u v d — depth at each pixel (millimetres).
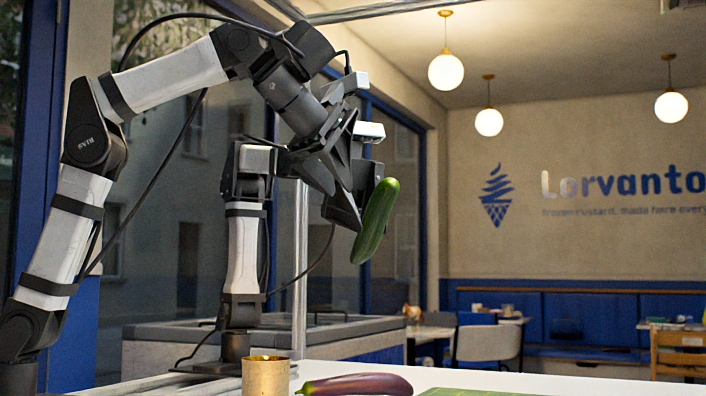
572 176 6002
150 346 2310
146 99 984
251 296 1442
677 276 5571
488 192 6286
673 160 5689
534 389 1435
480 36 4565
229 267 1472
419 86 5773
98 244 2369
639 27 4372
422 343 5467
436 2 1846
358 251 1109
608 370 5240
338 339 2403
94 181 959
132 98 979
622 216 5800
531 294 5950
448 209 6420
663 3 3918
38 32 2179
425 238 6121
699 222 5560
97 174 958
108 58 2449
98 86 973
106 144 951
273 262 3657
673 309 5488
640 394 1386
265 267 1525
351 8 1947
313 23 1994
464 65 5191
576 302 5790
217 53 978
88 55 2362
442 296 6175
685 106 4798
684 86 5692
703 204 5563
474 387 1453
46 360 2154
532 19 4256
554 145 6094
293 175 1239
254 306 1451
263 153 1371
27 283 940
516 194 6181
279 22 3657
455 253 6347
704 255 5519
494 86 5750
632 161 5817
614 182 5856
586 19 4247
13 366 932
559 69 5265
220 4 3295
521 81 5596
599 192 5896
